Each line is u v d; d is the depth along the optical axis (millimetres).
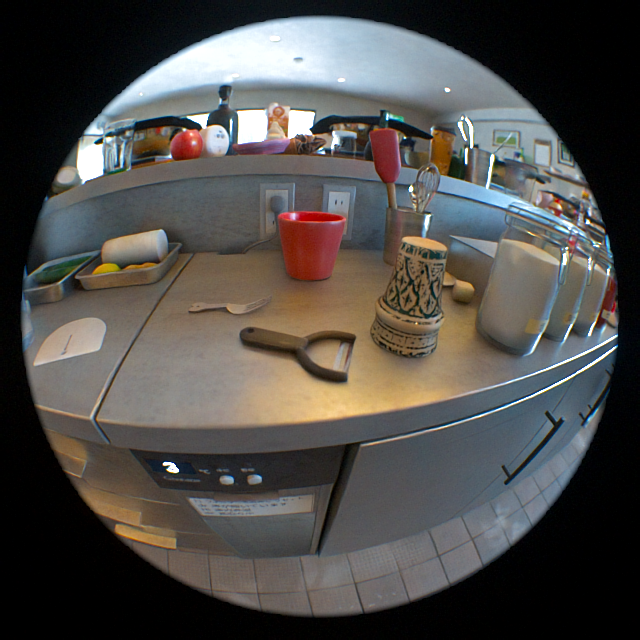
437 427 241
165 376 215
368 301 371
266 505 298
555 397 312
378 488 290
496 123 2606
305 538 438
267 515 322
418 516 449
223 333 282
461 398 219
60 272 372
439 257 228
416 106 3554
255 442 193
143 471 256
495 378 237
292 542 440
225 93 551
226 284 394
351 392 220
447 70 1787
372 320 326
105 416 162
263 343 259
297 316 324
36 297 291
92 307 309
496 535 590
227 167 447
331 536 399
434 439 249
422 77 2216
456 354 272
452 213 597
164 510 328
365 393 219
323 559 607
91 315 290
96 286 356
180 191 465
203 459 216
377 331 282
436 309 252
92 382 190
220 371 230
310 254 389
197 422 178
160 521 362
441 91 2522
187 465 217
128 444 176
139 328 278
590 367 324
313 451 234
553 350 283
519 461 461
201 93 3039
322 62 2208
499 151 2764
